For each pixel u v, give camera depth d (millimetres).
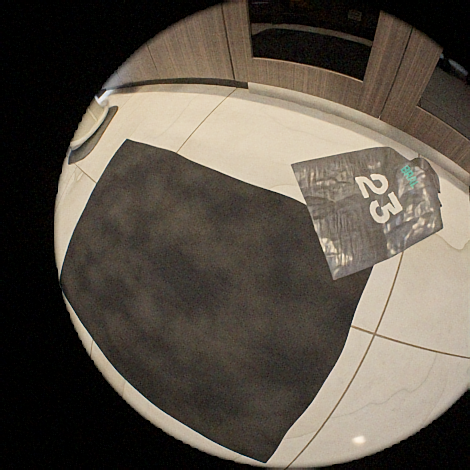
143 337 345
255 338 361
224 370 336
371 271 403
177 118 551
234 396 317
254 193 454
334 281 397
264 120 533
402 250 404
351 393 324
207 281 394
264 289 391
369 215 439
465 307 372
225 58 401
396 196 429
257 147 501
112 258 400
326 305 383
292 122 531
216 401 309
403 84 305
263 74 430
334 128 526
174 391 308
